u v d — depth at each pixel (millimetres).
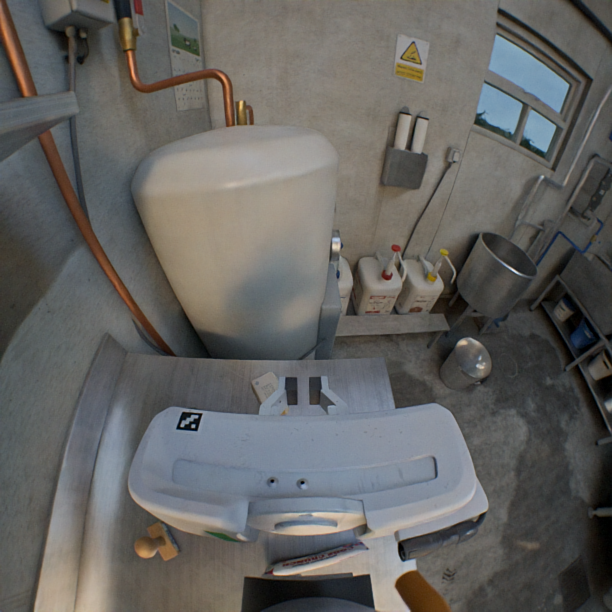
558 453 812
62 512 144
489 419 1097
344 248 1434
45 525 110
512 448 934
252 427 120
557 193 939
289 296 516
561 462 761
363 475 94
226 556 199
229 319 511
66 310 265
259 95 742
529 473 790
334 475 95
